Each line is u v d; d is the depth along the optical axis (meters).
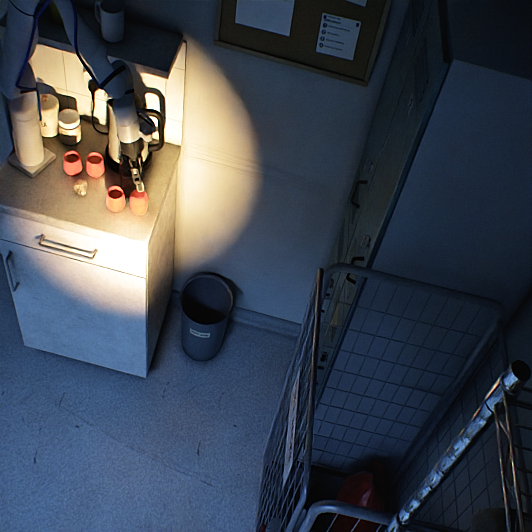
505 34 1.313
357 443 2.308
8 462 2.367
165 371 2.722
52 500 2.311
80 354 2.537
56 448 2.432
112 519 2.307
